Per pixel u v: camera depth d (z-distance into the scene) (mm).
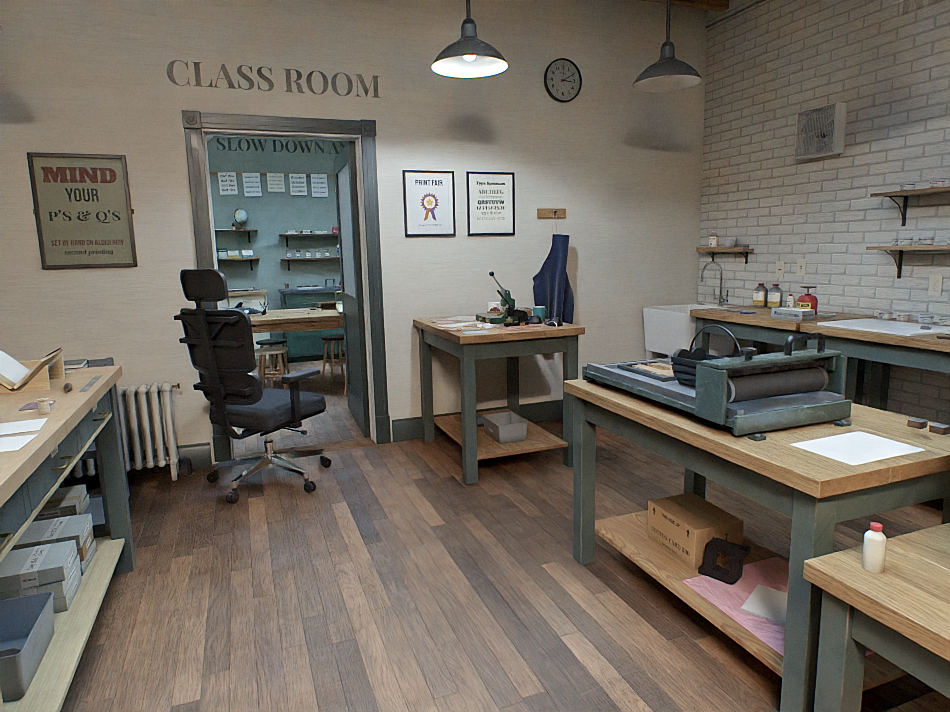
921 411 3608
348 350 5248
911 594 1323
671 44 3648
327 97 4002
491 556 2796
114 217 3667
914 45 3484
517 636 2217
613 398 2322
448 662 2085
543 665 2060
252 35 3797
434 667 2062
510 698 1913
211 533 3085
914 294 3590
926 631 1213
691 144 5044
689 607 2369
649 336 4961
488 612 2366
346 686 1982
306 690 1968
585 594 2472
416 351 4461
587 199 4777
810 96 4123
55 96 3489
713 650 2116
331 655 2135
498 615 2345
